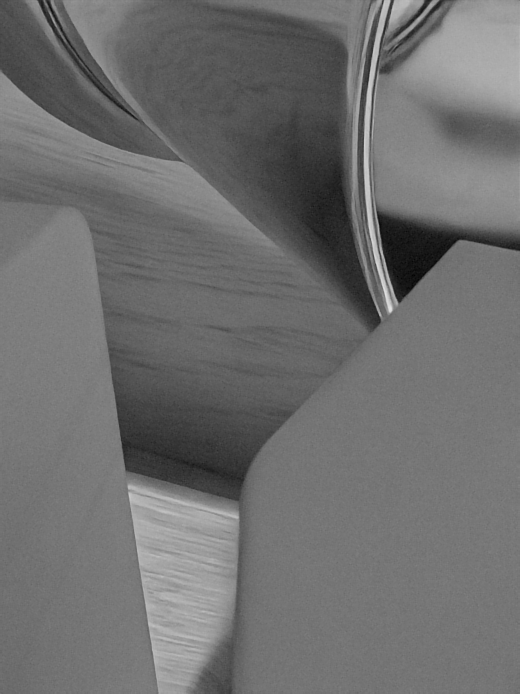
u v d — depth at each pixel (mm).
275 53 129
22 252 67
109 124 246
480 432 50
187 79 154
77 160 270
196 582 318
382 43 111
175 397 300
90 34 192
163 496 273
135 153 259
